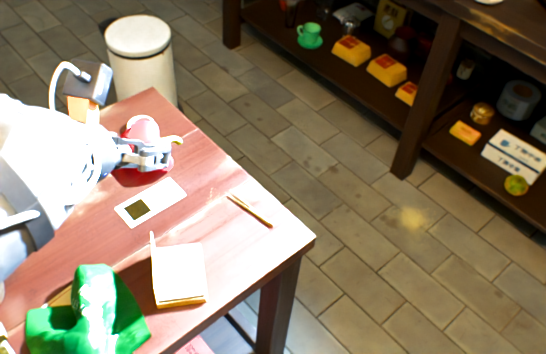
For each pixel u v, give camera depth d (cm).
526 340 184.5
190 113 250.7
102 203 112.5
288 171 230.0
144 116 128.2
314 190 223.8
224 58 280.1
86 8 303.4
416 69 249.9
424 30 253.7
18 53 273.5
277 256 106.4
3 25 288.0
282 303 125.2
